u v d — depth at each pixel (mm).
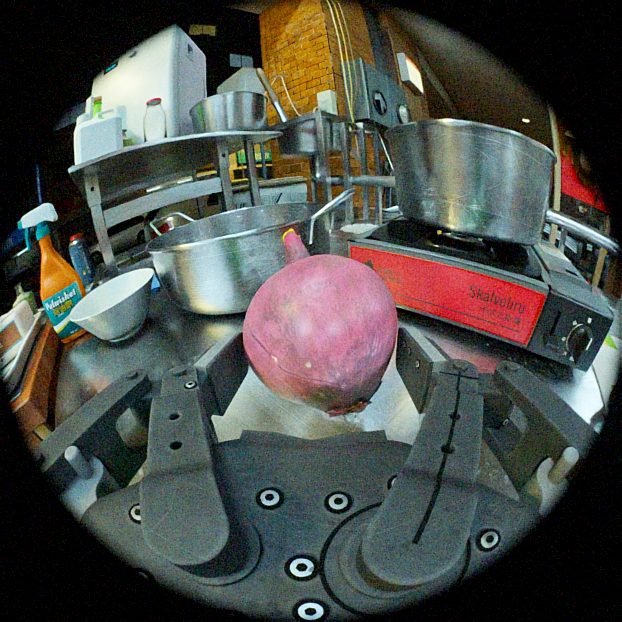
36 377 151
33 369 156
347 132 590
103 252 404
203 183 559
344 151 618
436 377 66
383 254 249
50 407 172
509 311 174
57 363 268
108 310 226
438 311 233
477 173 155
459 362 60
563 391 124
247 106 445
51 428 147
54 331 280
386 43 1000
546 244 243
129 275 347
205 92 580
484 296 189
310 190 1337
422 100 1650
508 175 138
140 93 339
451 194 186
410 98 1435
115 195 682
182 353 248
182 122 473
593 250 1410
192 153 568
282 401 186
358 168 1216
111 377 210
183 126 485
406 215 262
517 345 180
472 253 243
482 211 173
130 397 54
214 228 466
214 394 77
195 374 66
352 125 653
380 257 253
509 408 50
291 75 945
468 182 166
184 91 431
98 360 238
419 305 246
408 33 1061
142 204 451
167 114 406
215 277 247
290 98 1053
